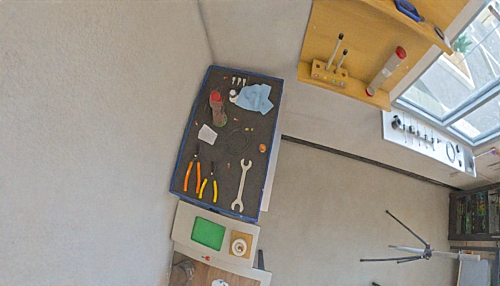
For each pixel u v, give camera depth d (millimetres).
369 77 775
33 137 162
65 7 164
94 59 282
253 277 855
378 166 1744
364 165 1749
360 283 1420
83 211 308
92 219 340
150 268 659
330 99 1060
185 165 793
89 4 216
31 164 161
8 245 103
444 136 881
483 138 711
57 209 226
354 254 1507
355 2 489
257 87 855
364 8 493
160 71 559
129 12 341
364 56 681
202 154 807
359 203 1643
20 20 92
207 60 929
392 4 387
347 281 1435
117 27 320
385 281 1402
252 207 746
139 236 573
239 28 766
